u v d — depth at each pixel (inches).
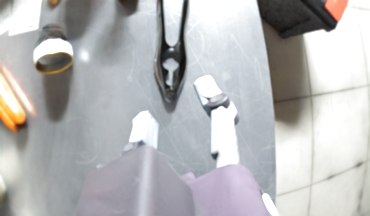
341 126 47.04
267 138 11.17
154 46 10.70
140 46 10.66
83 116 10.65
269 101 11.09
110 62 10.62
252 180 2.15
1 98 9.13
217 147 3.24
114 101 10.71
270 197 11.35
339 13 25.68
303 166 46.83
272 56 45.32
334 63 46.23
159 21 10.30
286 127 46.13
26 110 10.43
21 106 10.40
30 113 10.46
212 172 2.37
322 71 46.11
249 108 11.05
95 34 10.51
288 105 45.94
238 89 10.99
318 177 47.27
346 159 47.62
